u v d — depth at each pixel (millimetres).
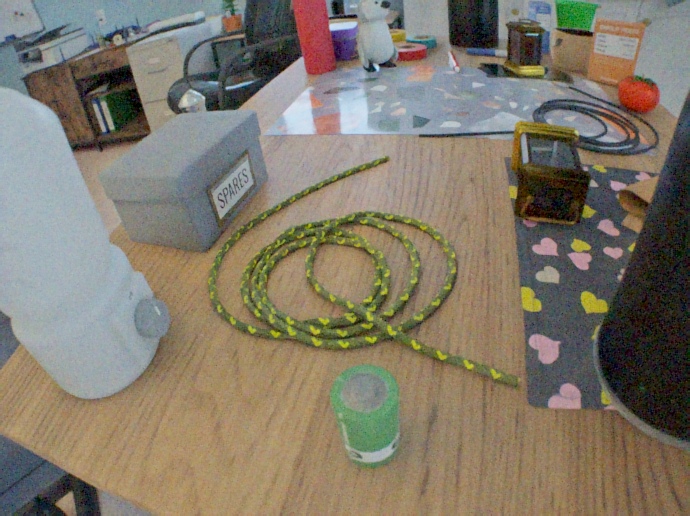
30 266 154
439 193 332
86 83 2408
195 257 307
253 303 256
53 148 154
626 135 388
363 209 327
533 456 163
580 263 250
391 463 173
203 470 178
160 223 304
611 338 174
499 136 401
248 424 196
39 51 2198
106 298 195
